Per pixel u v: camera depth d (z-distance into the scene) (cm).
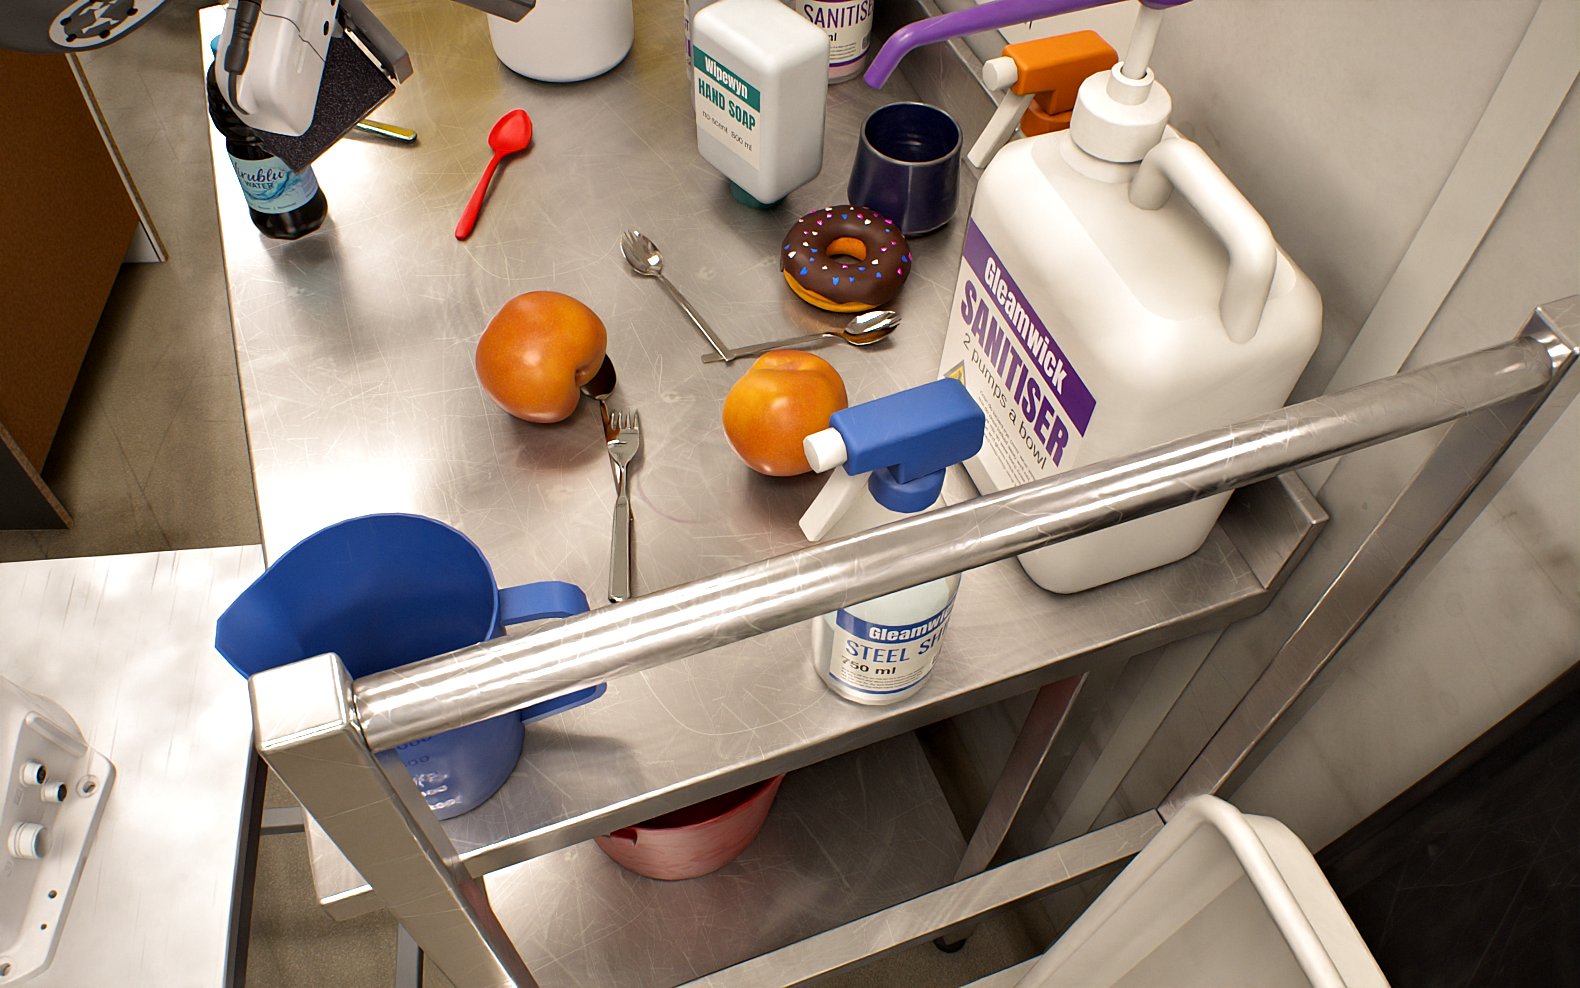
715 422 83.5
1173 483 38.2
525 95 104.2
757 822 124.1
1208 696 90.3
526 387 77.4
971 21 54.7
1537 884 56.4
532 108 103.2
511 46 102.5
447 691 32.8
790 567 35.4
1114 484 37.8
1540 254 52.0
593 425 82.9
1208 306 58.8
